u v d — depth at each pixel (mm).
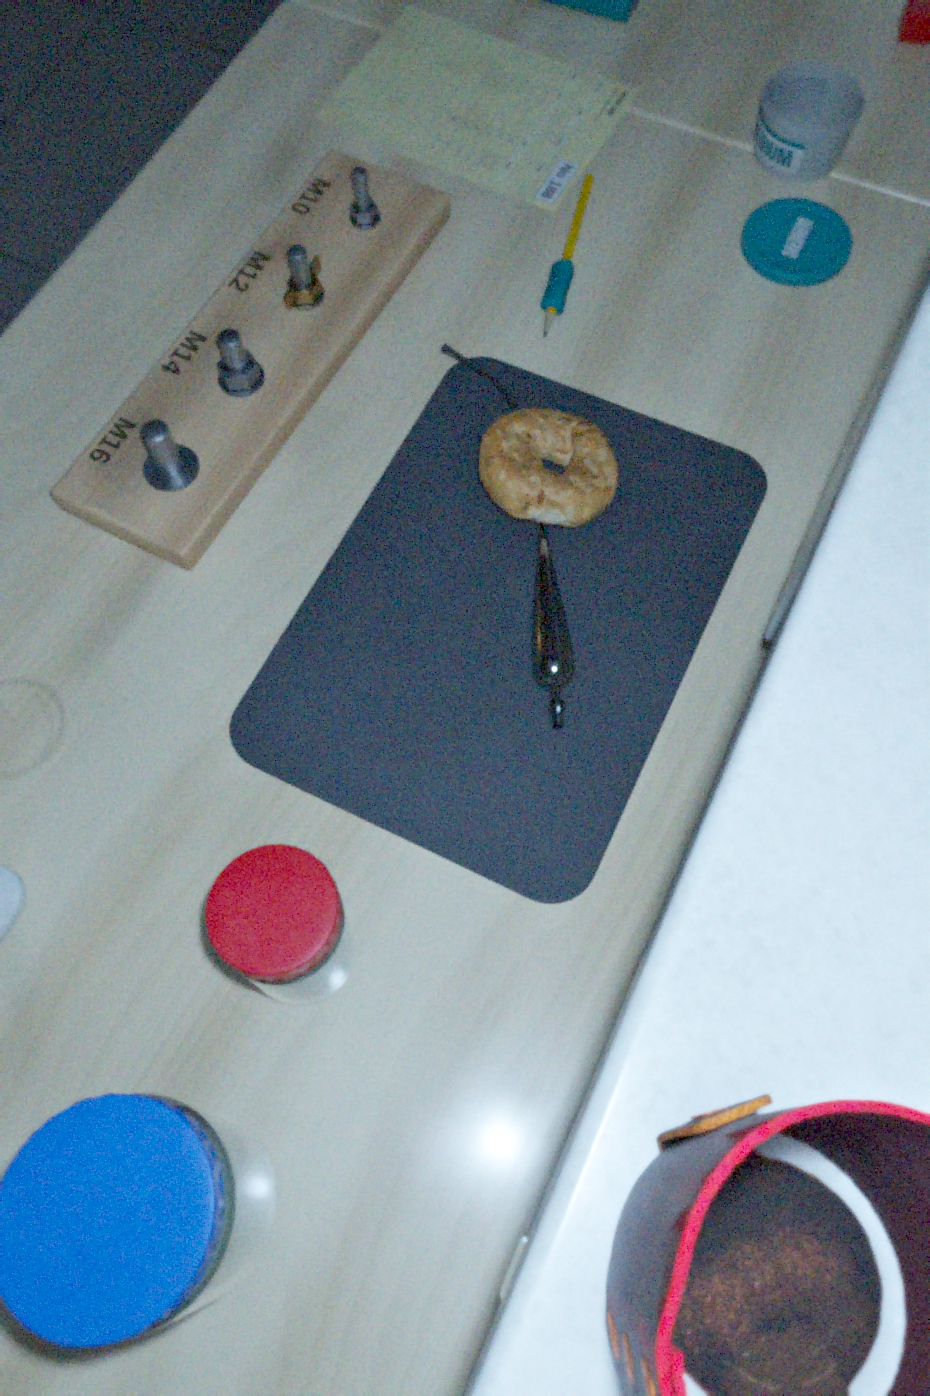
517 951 567
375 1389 488
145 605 656
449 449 698
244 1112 536
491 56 858
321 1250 511
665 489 684
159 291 760
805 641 340
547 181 800
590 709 621
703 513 676
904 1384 248
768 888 308
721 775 328
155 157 815
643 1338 193
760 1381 257
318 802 602
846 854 311
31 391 725
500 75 849
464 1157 526
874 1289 264
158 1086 541
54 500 688
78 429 711
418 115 831
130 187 802
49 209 1870
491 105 835
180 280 765
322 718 620
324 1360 493
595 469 658
